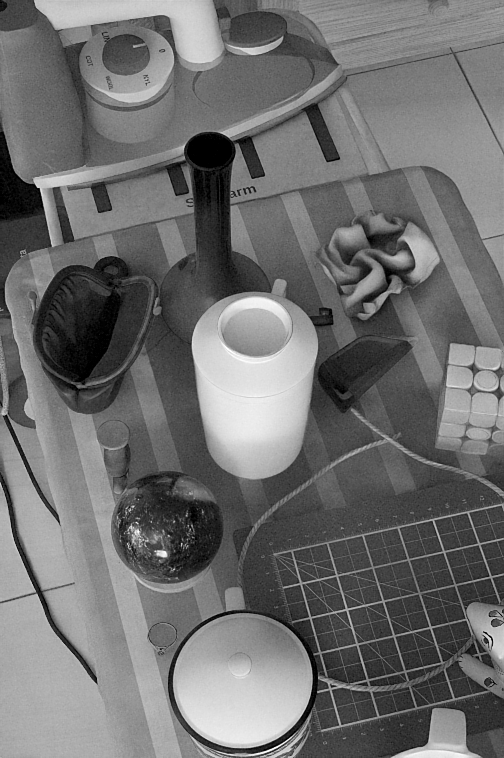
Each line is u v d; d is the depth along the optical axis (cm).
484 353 98.2
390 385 103.4
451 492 98.4
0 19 102.6
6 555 194.5
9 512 197.4
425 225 111.4
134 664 91.9
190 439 101.0
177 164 115.5
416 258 105.6
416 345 105.3
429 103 239.7
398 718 89.7
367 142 117.6
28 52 103.1
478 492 98.4
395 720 89.6
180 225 111.4
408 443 100.8
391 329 106.1
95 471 99.6
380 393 103.1
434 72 243.6
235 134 116.7
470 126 236.9
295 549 96.0
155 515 89.3
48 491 199.9
